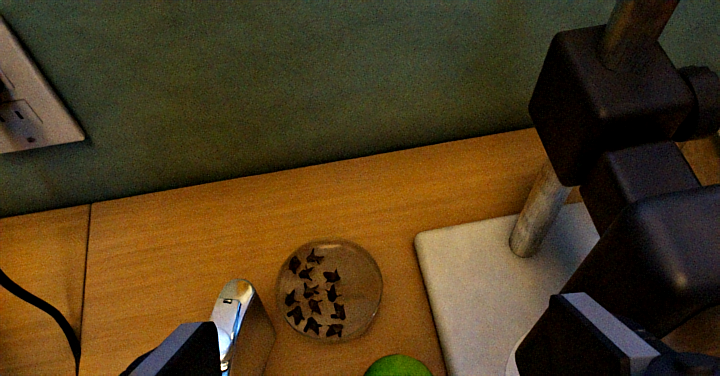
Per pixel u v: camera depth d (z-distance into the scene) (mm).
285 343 439
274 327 446
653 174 263
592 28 287
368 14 396
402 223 493
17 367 433
